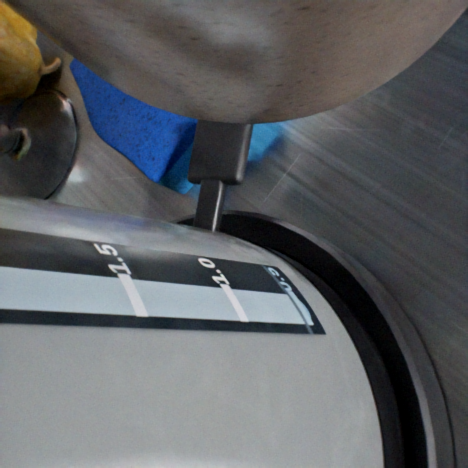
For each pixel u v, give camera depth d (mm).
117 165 312
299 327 161
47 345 98
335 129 243
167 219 284
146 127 267
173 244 155
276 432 133
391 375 191
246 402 129
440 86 221
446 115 218
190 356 122
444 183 212
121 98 281
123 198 304
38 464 88
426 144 219
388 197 223
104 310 111
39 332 98
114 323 111
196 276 143
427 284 208
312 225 239
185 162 263
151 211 291
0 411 86
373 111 235
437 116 219
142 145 266
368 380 179
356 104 240
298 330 160
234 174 215
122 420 102
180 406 114
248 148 218
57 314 102
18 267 104
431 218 212
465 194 207
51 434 91
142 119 269
